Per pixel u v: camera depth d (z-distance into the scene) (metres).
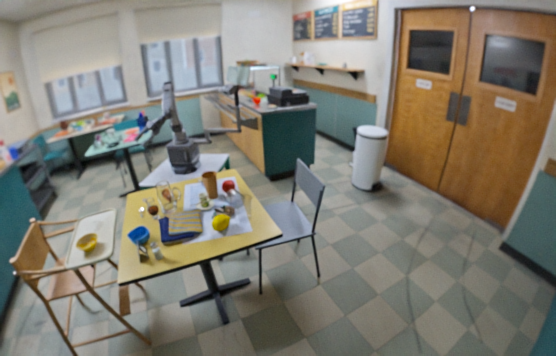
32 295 1.260
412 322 1.297
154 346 1.160
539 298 1.195
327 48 3.682
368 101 3.183
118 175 3.200
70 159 3.412
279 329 1.332
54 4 2.139
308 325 1.353
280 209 1.719
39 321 1.090
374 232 2.122
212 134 4.615
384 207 2.460
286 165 2.956
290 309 1.464
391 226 2.182
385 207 2.459
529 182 1.555
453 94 2.158
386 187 2.820
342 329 1.314
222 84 4.375
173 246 0.988
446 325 1.230
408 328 1.264
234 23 3.908
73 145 3.048
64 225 2.107
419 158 2.770
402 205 2.476
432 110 2.445
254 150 3.015
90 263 0.840
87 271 1.015
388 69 2.743
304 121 2.819
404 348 1.148
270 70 4.625
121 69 3.392
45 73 2.671
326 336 1.279
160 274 0.859
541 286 1.280
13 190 1.533
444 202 2.480
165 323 1.315
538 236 1.386
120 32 3.080
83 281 0.876
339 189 2.809
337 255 1.895
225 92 1.422
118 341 1.140
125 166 3.479
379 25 2.653
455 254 1.776
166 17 3.323
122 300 1.149
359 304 1.470
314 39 3.876
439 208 2.385
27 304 1.173
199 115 4.333
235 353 1.180
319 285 1.636
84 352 1.010
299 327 1.343
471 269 1.605
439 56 6.059
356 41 3.086
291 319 1.396
